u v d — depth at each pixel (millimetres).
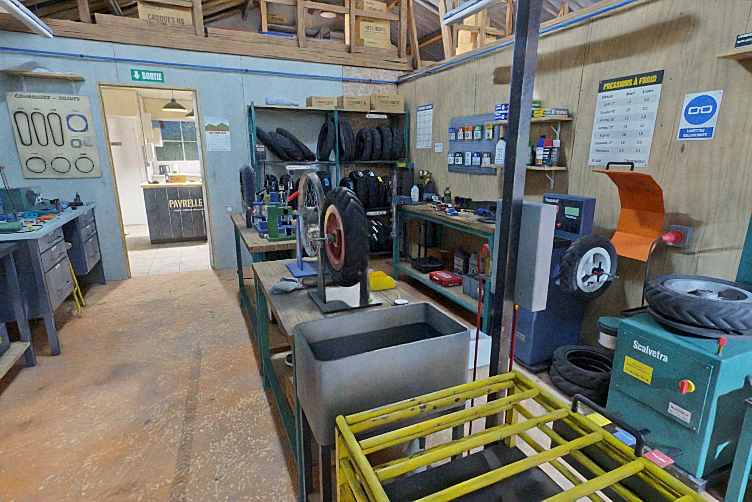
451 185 4481
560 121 3085
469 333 1308
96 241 4247
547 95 3174
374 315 1481
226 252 5002
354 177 5104
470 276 3598
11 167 4010
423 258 4451
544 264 1105
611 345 2137
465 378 1344
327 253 1805
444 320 1454
